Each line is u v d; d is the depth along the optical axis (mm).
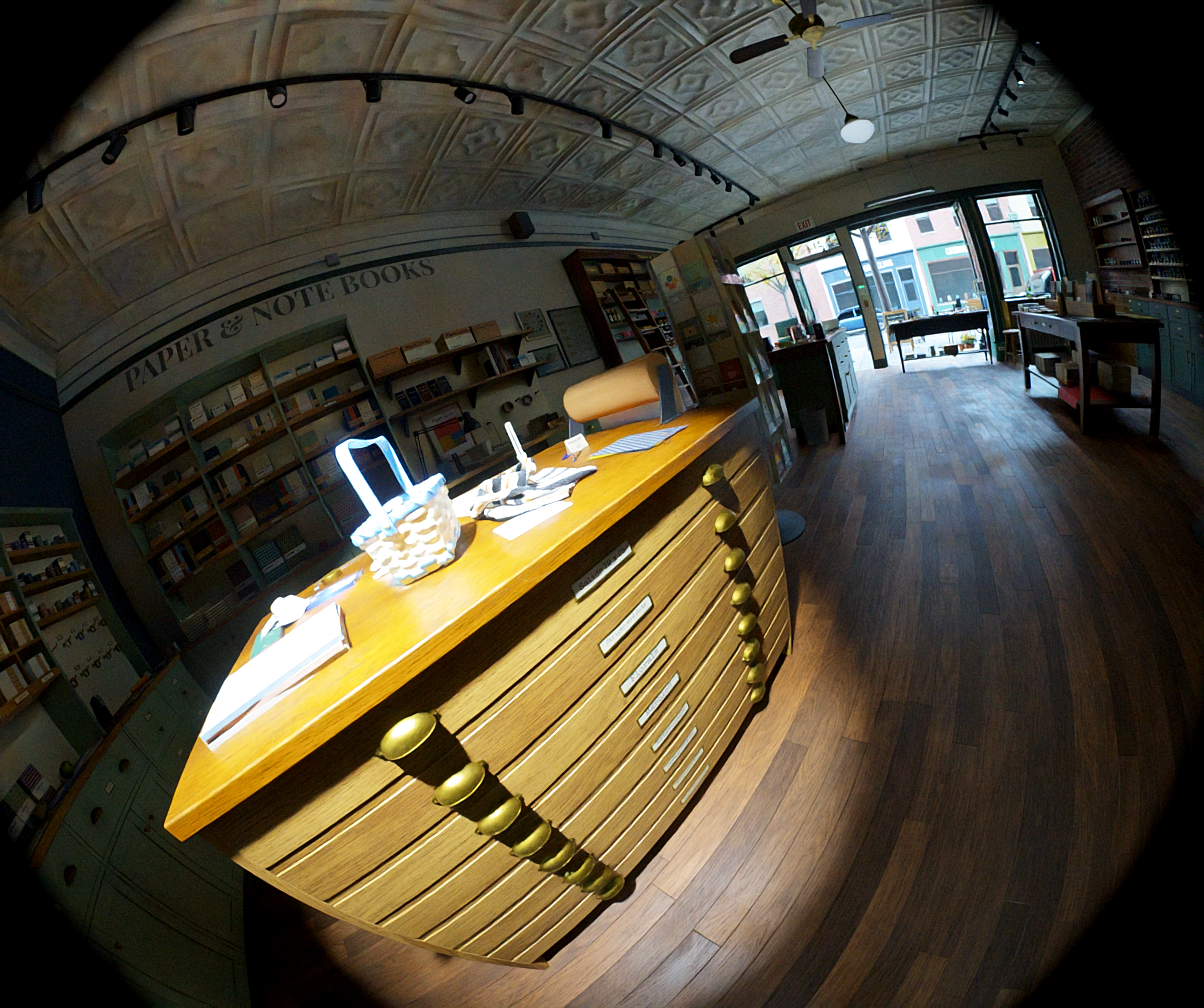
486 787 378
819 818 575
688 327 1496
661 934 461
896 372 3871
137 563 1201
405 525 460
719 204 3964
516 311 3063
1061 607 494
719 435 675
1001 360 2491
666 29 821
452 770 349
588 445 1067
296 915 519
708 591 682
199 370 1450
